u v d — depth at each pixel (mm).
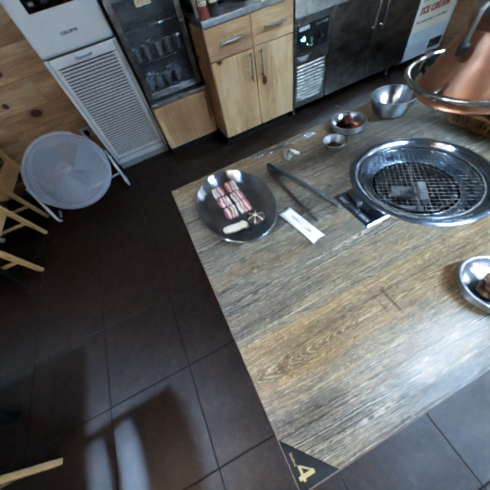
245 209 611
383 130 720
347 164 662
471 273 431
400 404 349
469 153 602
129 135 2041
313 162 692
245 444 906
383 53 2063
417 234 501
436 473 778
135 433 990
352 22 1761
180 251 1509
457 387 348
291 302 465
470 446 799
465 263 424
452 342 381
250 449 895
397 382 364
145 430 989
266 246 552
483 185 552
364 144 698
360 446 330
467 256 456
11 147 1951
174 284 1375
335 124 769
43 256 1707
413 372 368
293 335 429
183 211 671
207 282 1344
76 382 1153
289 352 415
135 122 1988
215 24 1415
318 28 1688
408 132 694
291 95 1969
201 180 737
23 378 1212
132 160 2162
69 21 1406
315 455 333
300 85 1942
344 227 544
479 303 387
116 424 1021
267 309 466
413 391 354
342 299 451
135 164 2202
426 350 381
